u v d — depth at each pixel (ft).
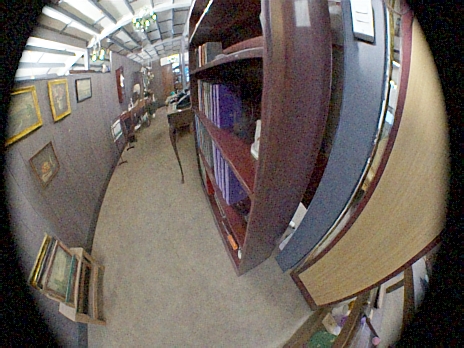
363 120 0.498
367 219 0.524
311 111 0.743
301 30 0.373
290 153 0.833
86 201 2.114
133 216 3.439
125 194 4.174
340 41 0.580
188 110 3.713
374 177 0.461
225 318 1.561
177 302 1.740
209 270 2.539
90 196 2.501
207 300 1.915
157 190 4.532
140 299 1.421
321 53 0.506
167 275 2.251
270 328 1.202
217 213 3.499
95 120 3.198
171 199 4.243
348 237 0.806
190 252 2.879
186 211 3.903
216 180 2.627
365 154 0.544
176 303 1.711
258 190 0.871
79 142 1.872
